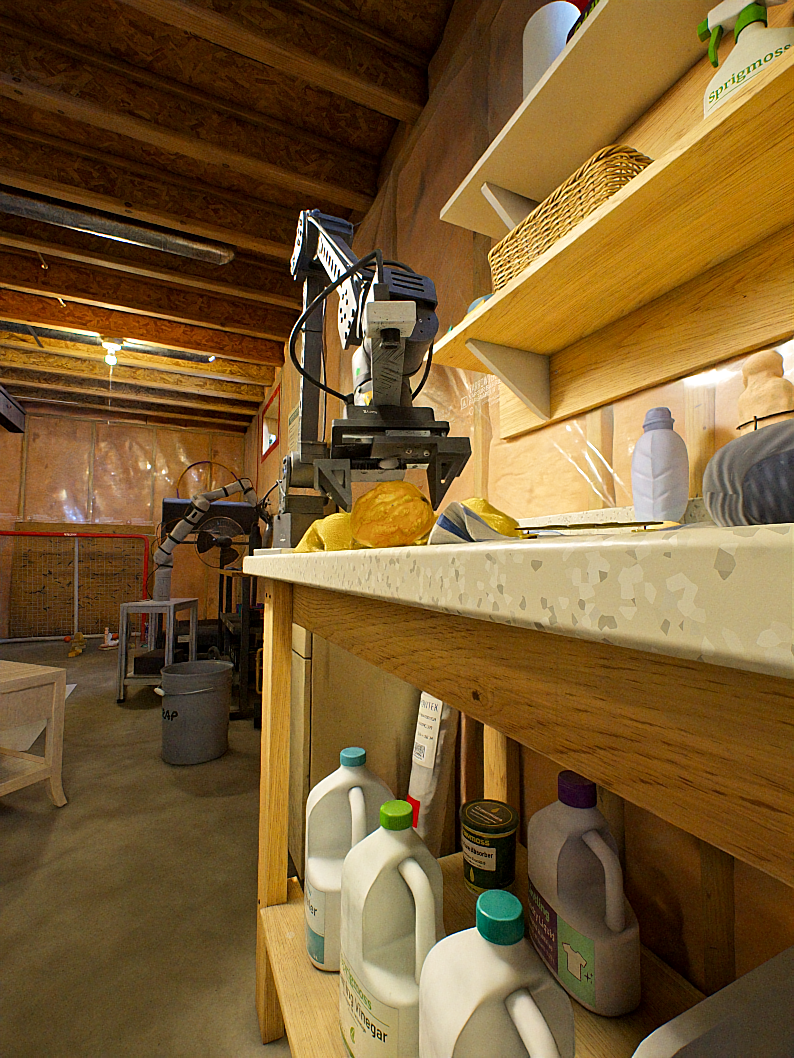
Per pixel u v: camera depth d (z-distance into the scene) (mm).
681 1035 351
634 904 845
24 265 2848
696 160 534
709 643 123
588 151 925
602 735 250
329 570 430
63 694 1683
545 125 871
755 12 603
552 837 743
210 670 2295
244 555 5756
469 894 895
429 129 1668
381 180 2107
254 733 2375
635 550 144
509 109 1259
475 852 892
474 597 221
